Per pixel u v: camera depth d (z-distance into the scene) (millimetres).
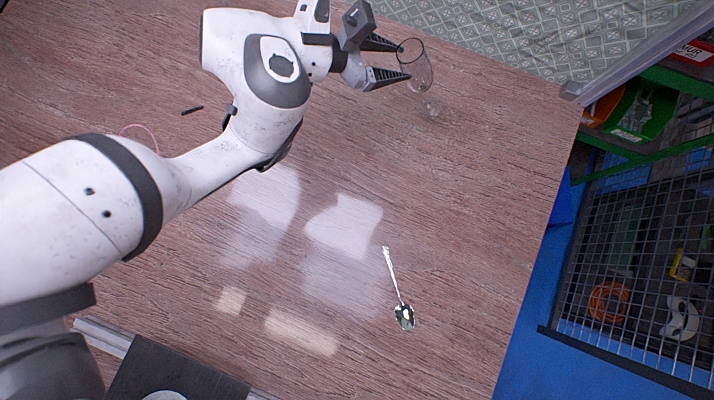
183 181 352
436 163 846
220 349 766
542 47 794
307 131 853
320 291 791
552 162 853
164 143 840
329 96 869
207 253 800
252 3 907
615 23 666
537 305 1638
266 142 453
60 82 861
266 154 479
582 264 1509
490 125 866
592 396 1577
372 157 846
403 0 826
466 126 864
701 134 1797
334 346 772
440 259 808
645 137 1165
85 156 259
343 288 793
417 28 899
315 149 846
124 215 269
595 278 1400
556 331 1480
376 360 769
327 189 830
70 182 246
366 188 833
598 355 1213
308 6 455
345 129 856
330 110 863
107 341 733
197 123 850
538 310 1634
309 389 756
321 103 866
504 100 877
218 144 451
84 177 252
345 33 474
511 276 805
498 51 861
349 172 838
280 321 778
